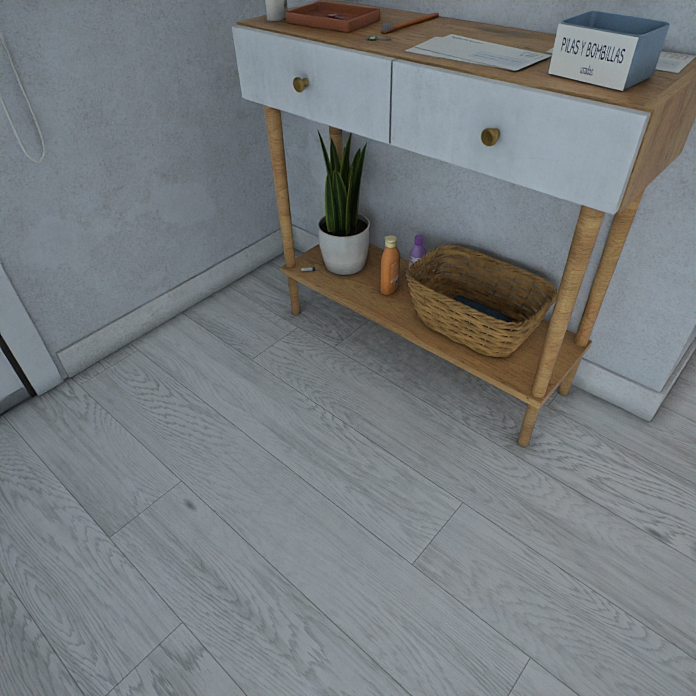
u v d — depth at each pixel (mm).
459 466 1317
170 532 1213
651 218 1142
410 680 986
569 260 995
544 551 1155
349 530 1204
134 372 1588
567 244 1302
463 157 991
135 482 1312
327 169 1457
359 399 1485
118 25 1275
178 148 1530
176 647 1039
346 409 1460
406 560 1150
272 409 1468
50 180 1311
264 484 1297
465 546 1168
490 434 1384
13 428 1447
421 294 1344
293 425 1425
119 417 1464
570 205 1246
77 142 1320
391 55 1003
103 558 1174
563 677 982
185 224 1659
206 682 994
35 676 1009
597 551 1151
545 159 890
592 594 1087
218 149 1631
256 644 1038
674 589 1089
